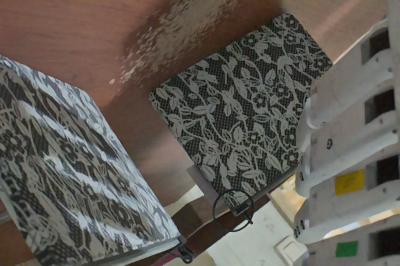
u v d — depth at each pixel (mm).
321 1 432
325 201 156
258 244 881
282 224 990
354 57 162
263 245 890
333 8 473
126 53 279
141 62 301
